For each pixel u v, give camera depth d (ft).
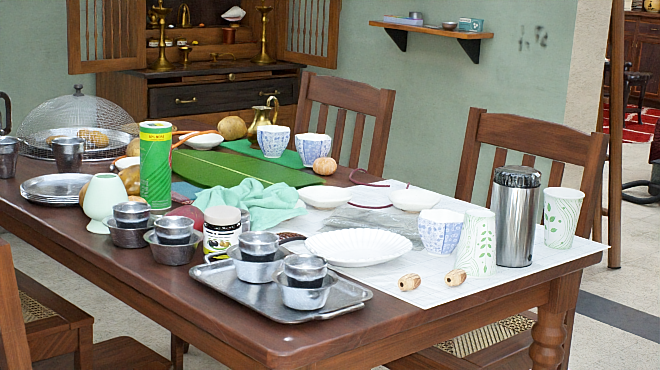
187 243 5.335
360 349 4.884
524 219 5.452
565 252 5.875
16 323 4.040
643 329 11.086
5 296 3.976
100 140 7.937
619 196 12.816
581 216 7.115
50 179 6.756
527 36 11.466
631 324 11.217
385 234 5.727
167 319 5.319
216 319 4.599
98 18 13.588
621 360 10.209
